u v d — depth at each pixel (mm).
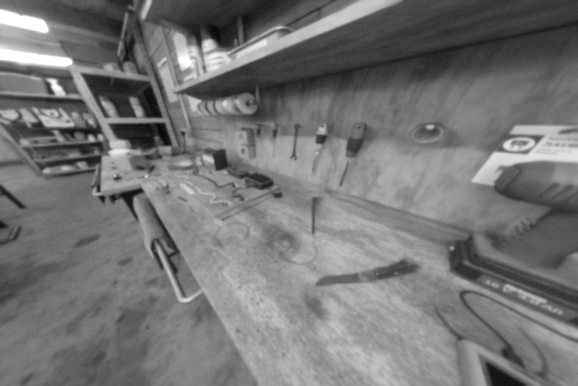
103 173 788
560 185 157
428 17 164
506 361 147
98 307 815
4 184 2413
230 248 303
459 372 153
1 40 1625
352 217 398
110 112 1195
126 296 865
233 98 456
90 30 1314
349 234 339
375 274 242
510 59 208
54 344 681
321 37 202
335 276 243
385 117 323
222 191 522
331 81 367
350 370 155
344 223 375
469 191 280
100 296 866
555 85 194
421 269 259
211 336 703
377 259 278
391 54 256
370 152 367
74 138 2917
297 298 218
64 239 1285
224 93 620
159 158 1095
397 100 300
